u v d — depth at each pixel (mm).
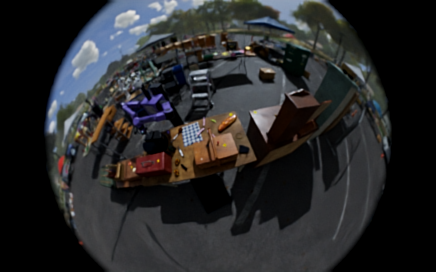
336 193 875
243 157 869
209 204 1310
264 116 957
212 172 832
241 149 850
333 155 1299
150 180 826
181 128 1062
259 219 1103
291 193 1205
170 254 808
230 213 1213
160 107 1001
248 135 1290
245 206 1241
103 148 2142
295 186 1246
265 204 1208
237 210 1225
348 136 1372
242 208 1232
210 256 831
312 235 646
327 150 1397
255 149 1160
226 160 795
